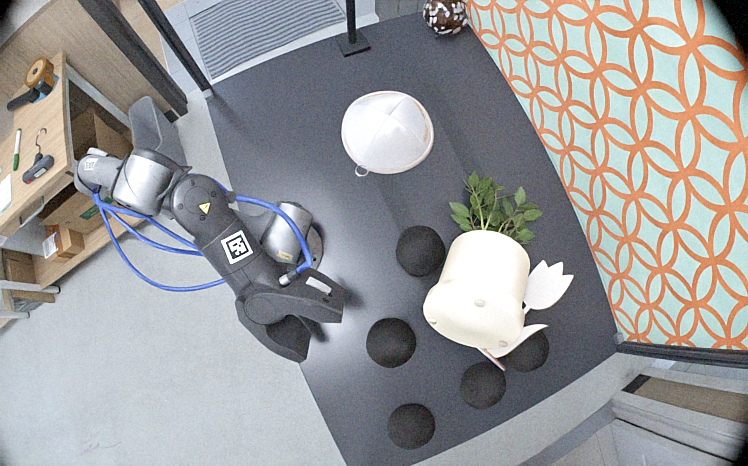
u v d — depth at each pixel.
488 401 0.589
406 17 0.760
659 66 0.339
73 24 0.735
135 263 1.441
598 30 0.415
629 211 0.531
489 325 0.509
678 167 0.384
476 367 0.618
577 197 0.675
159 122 1.256
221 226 0.440
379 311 0.678
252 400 1.373
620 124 0.472
